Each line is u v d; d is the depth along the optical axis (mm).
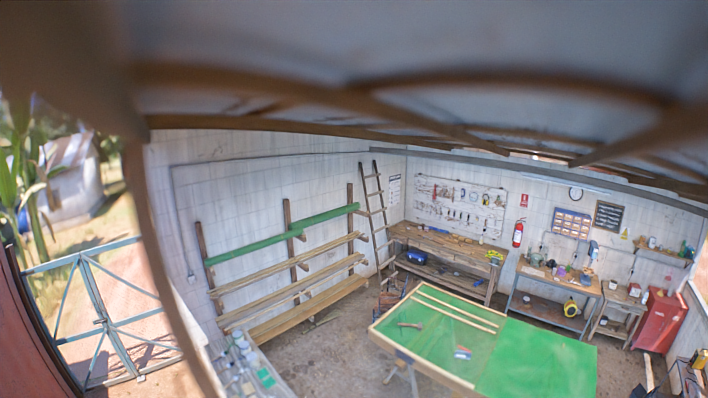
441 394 2375
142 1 279
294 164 3234
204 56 650
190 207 2310
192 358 919
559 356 1716
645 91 293
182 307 2322
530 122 1301
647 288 1918
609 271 2524
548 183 3231
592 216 2725
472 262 3813
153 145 1902
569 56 389
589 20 232
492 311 2585
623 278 2312
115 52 192
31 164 2424
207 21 423
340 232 4098
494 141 2783
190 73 501
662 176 1219
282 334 3396
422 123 1348
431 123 1427
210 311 2605
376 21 486
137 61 387
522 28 372
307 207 3516
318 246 3791
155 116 1191
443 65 723
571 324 2687
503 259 3615
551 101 740
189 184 2267
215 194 2510
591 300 2778
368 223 4602
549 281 2882
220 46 578
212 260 2259
